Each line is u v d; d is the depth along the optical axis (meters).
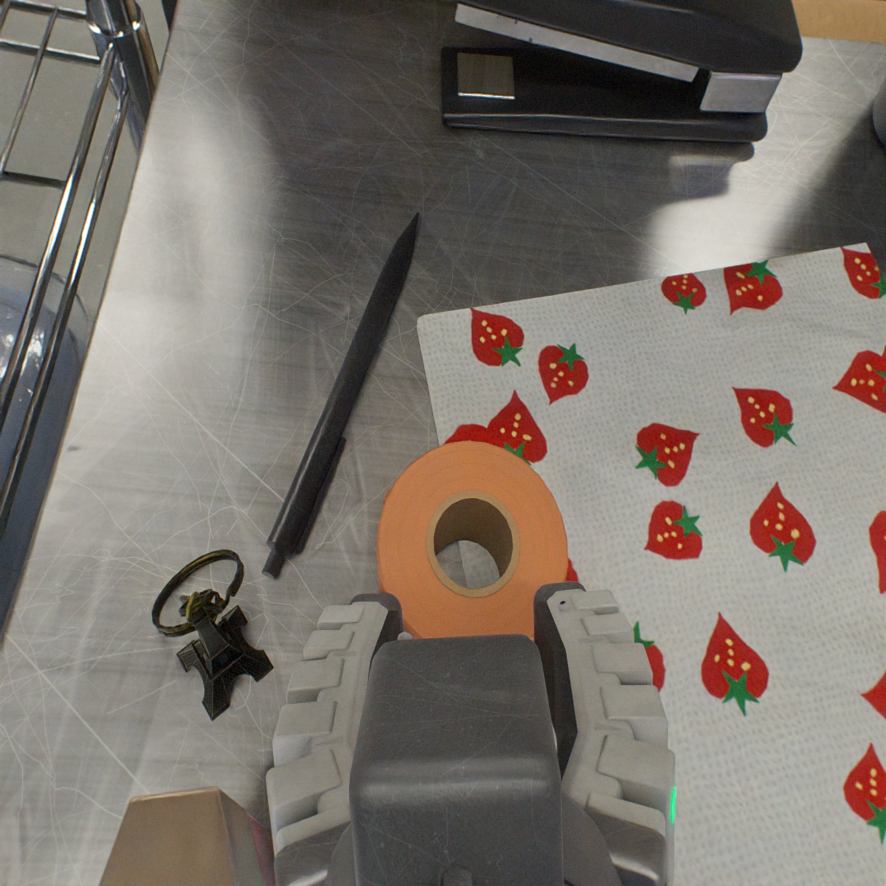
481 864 0.078
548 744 0.080
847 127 0.357
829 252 0.326
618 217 0.324
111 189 1.464
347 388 0.268
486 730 0.081
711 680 0.247
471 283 0.303
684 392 0.291
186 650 0.231
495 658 0.093
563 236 0.317
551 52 0.344
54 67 1.568
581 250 0.315
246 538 0.252
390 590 0.217
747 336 0.304
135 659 0.234
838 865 0.229
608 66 0.344
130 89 0.441
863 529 0.274
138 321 0.281
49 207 1.433
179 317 0.284
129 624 0.238
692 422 0.286
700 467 0.278
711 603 0.258
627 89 0.339
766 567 0.265
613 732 0.138
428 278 0.302
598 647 0.162
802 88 0.365
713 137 0.340
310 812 0.129
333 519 0.258
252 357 0.280
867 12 0.481
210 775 0.223
